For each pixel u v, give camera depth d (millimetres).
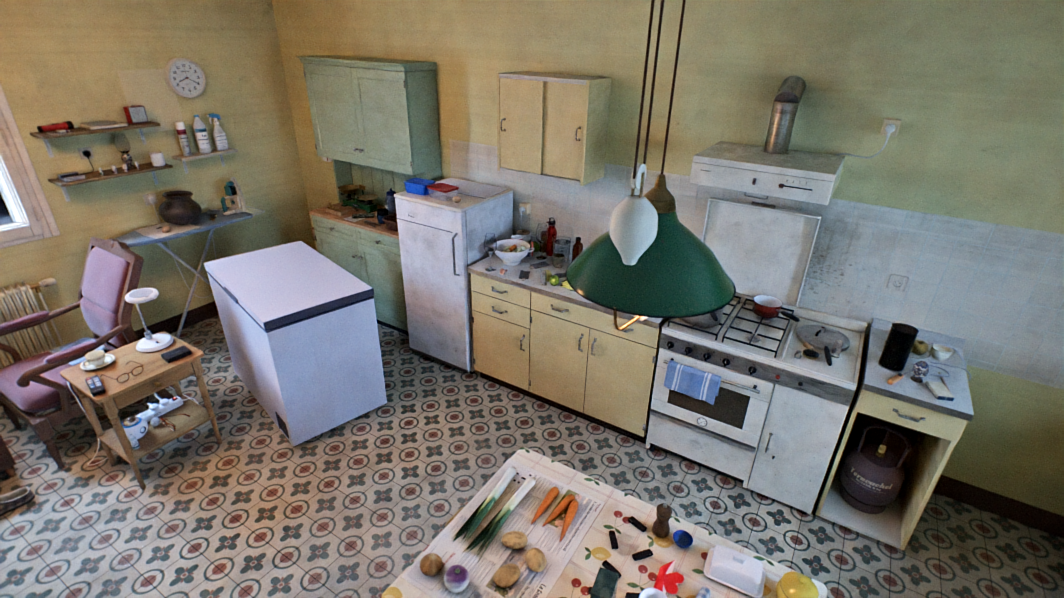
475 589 1560
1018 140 2221
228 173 4265
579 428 3331
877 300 2728
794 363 2500
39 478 2859
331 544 2544
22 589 2305
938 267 2536
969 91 2245
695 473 3016
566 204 3486
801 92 2494
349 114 3809
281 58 4392
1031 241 2321
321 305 2890
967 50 2201
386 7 3655
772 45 2554
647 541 1724
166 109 3783
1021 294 2408
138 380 2630
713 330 2758
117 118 3555
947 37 2218
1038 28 2071
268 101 4392
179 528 2602
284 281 3128
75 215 3496
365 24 3806
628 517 1807
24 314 3311
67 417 2890
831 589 2404
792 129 2530
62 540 2525
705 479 2977
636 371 2973
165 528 2599
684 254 999
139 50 3562
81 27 3283
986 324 2520
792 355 2562
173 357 2777
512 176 3628
